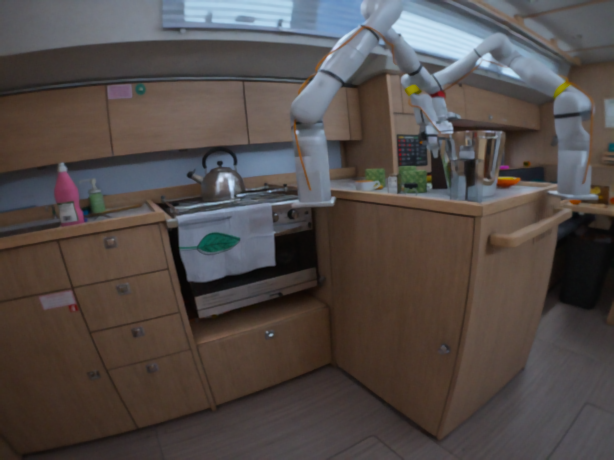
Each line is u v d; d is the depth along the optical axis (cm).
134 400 94.7
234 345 110.8
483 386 90.5
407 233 85.1
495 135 76.9
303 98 77.9
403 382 97.2
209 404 112.1
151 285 92.4
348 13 112.6
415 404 93.3
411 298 88.3
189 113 128.5
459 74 102.6
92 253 82.0
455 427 88.4
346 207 106.7
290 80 152.0
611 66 181.8
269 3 98.4
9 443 71.9
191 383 104.8
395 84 153.8
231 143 140.7
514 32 155.6
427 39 136.0
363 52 76.1
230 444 94.1
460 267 71.7
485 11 135.6
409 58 88.0
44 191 118.5
